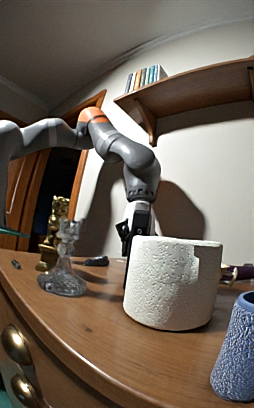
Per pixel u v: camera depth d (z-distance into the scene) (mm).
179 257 147
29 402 97
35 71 1420
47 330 104
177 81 566
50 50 1169
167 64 912
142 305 147
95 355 84
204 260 146
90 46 1161
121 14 830
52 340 97
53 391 96
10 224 1487
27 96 1764
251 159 507
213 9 633
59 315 134
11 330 162
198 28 817
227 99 585
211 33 759
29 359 130
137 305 152
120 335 119
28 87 1660
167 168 714
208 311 138
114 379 62
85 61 1340
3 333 154
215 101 618
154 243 161
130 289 169
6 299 207
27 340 144
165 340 114
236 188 522
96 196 931
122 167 874
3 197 566
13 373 163
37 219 6661
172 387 54
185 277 141
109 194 875
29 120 1851
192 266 144
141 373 69
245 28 594
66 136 717
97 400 69
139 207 513
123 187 831
